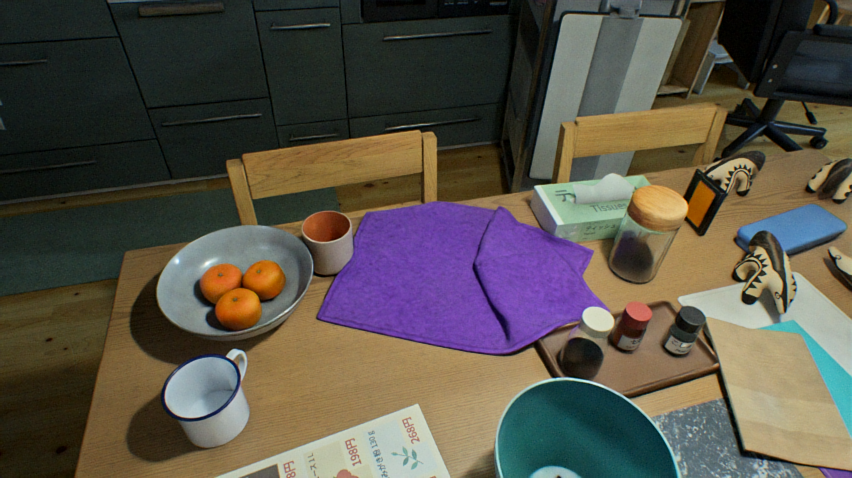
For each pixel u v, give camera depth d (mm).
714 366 714
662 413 678
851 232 973
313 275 840
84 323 1601
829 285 866
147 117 1914
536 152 1726
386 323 767
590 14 1418
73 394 1421
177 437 630
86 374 1469
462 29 2023
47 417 1369
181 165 2080
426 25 1972
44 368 1478
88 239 1876
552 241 903
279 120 2067
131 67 1802
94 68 1753
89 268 1770
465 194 2168
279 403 668
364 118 2166
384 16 1906
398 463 615
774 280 780
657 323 783
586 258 885
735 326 776
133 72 1815
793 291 796
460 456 625
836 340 776
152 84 1840
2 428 1342
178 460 609
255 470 603
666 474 516
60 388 1433
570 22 1433
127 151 1979
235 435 630
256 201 2076
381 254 876
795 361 735
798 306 825
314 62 1948
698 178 929
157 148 2004
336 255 807
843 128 2717
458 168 2310
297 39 1875
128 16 1678
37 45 1662
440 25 1988
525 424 592
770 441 640
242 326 721
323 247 789
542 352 731
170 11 1672
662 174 1096
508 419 561
